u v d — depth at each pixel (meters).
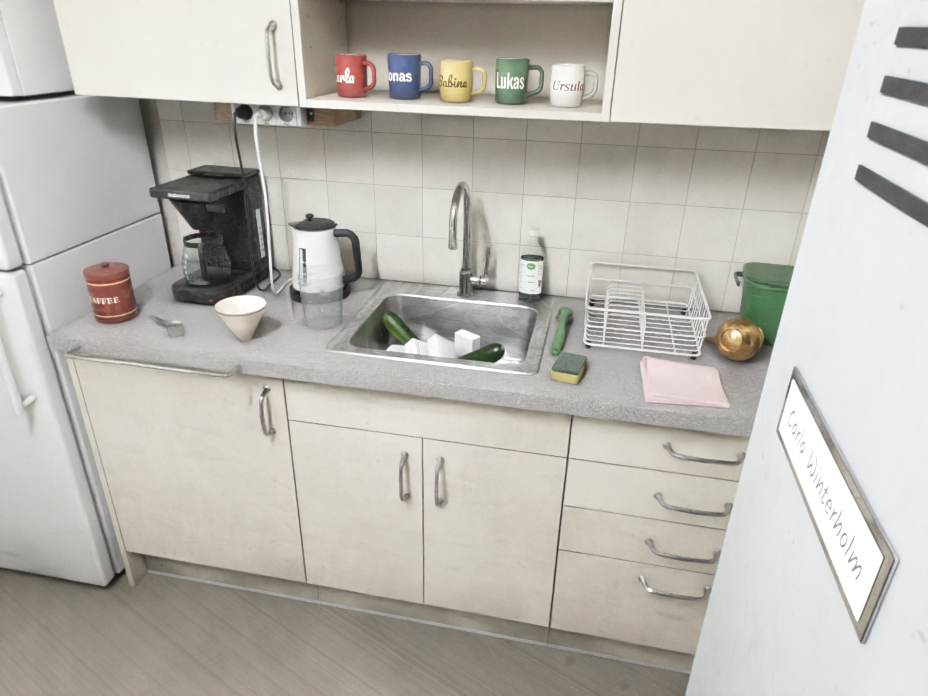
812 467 0.370
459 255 2.016
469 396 1.510
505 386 1.504
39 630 1.976
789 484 0.413
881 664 0.277
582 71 1.510
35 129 1.635
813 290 0.409
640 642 1.786
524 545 1.722
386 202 1.990
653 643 1.778
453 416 1.591
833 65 1.334
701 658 0.597
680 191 1.804
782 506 0.421
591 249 1.924
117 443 1.863
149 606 2.060
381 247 2.058
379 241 2.050
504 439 1.590
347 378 1.557
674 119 1.435
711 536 1.589
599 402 1.449
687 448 1.498
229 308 1.695
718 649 0.541
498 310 1.946
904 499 0.272
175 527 1.967
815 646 0.346
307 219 1.907
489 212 1.938
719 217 1.813
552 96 1.540
